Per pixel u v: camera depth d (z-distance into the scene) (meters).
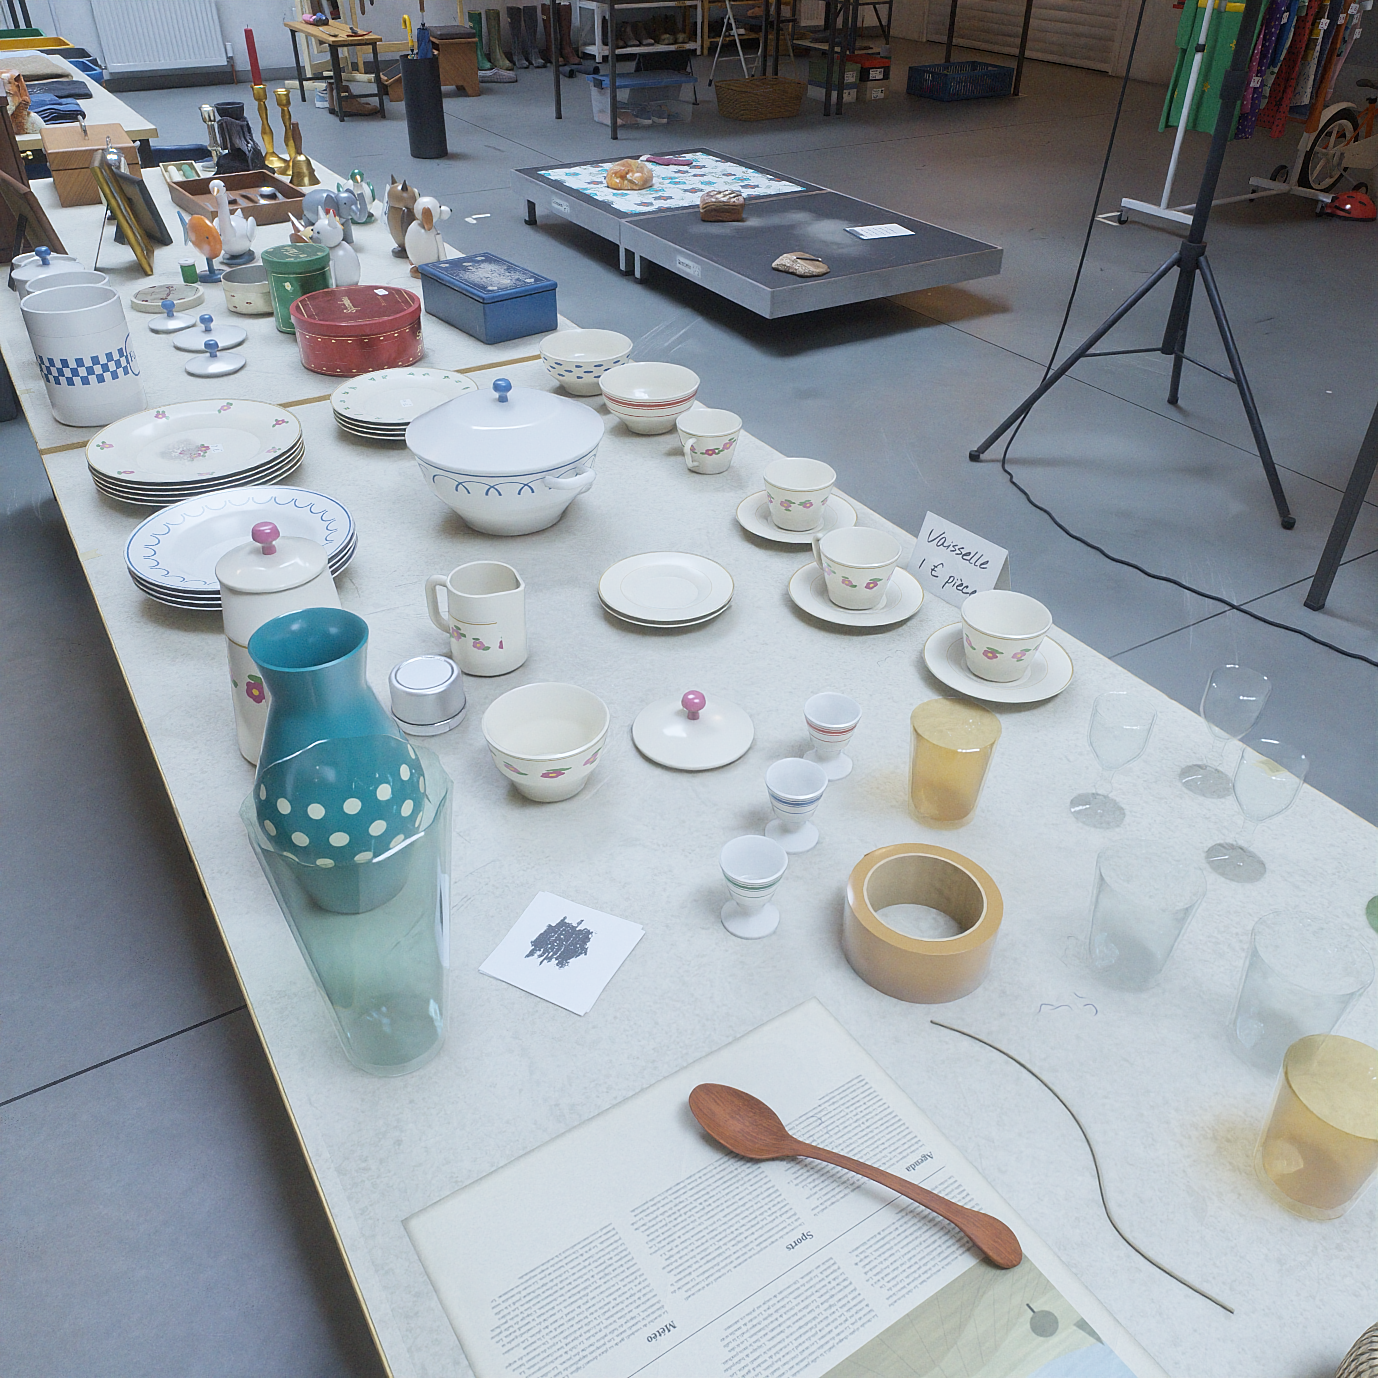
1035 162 6.386
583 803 0.937
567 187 4.873
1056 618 2.571
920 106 7.777
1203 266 2.905
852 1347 0.597
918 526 2.918
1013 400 3.597
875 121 7.330
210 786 0.951
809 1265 0.632
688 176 5.044
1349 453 3.295
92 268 2.116
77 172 2.451
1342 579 2.719
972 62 8.332
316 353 1.677
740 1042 0.750
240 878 0.866
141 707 1.037
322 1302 1.349
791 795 0.858
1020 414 3.157
